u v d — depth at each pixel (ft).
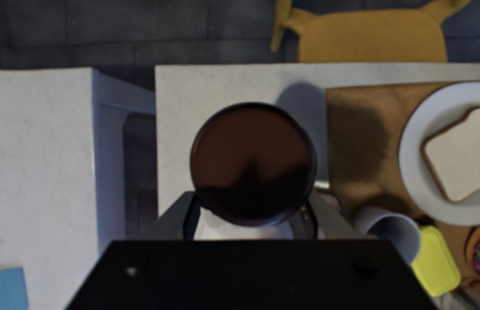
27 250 1.600
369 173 1.432
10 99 1.543
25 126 1.548
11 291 1.613
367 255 0.264
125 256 0.274
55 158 1.547
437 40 2.285
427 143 1.330
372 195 1.439
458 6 2.234
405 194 1.426
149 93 2.256
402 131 1.406
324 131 1.434
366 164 1.430
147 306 0.220
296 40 3.792
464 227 1.416
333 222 0.402
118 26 3.949
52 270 1.597
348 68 1.405
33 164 1.560
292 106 1.437
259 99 1.446
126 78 3.992
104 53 3.990
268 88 1.439
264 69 1.434
